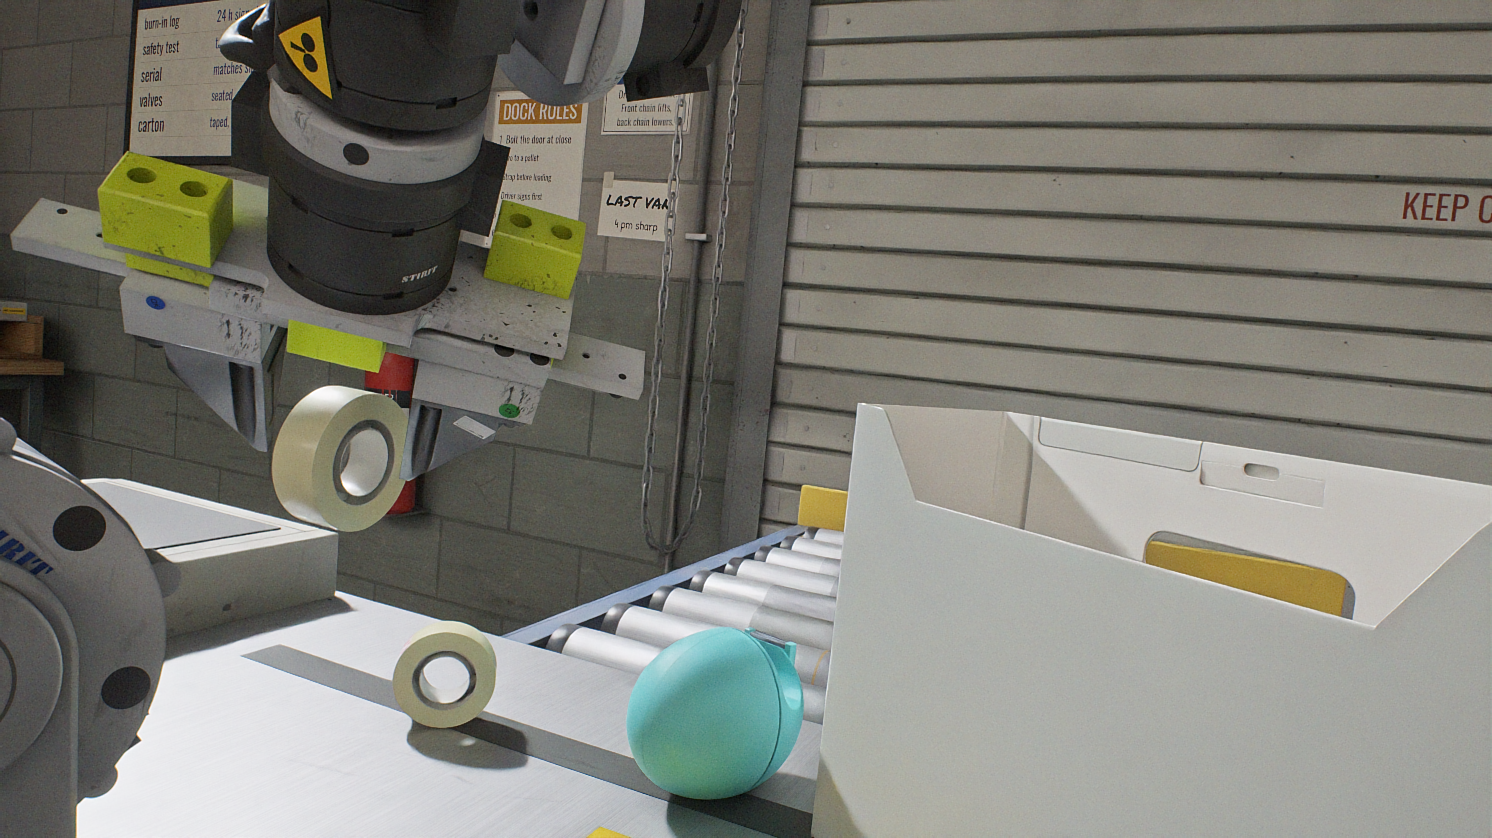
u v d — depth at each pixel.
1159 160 1.511
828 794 0.428
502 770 0.472
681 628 0.745
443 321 0.299
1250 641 0.273
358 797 0.431
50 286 2.880
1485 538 0.226
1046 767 0.331
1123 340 1.544
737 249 1.903
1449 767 0.230
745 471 1.809
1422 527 0.321
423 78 0.233
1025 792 0.338
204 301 0.292
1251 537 0.371
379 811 0.421
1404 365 1.382
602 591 2.066
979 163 1.630
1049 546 0.334
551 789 0.458
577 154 2.049
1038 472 0.458
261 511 2.508
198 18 2.534
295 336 0.286
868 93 1.706
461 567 2.228
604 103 2.016
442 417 0.336
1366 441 1.405
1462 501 0.312
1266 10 1.439
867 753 0.408
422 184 0.257
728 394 1.923
